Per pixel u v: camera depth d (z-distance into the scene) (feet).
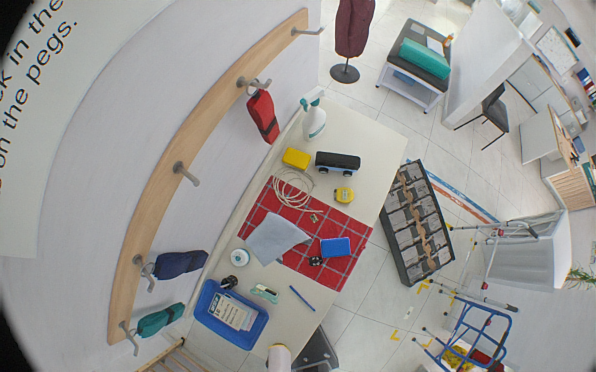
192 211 1.356
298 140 2.554
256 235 2.181
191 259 1.260
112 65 0.340
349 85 6.009
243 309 1.988
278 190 2.364
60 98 0.178
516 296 2.304
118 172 0.590
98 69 0.284
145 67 0.492
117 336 0.590
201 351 3.816
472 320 3.222
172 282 1.364
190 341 3.880
